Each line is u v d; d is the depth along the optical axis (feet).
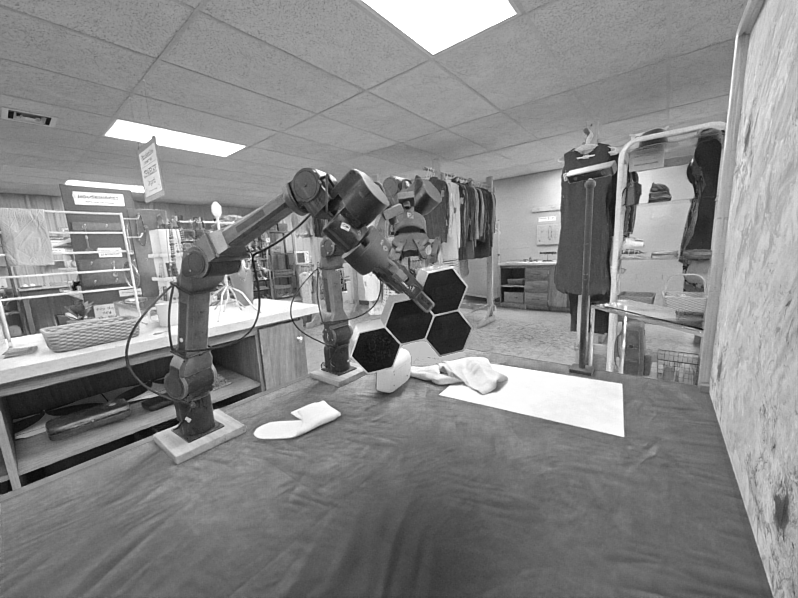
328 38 6.260
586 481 1.814
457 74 7.837
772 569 1.223
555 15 5.951
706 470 1.850
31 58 6.393
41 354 3.633
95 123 9.503
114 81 7.358
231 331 4.802
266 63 6.969
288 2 5.314
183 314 2.188
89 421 4.099
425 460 2.065
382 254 1.723
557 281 9.456
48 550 1.555
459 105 9.577
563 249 9.236
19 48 6.082
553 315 17.447
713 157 7.876
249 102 8.702
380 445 2.247
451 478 1.893
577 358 10.026
